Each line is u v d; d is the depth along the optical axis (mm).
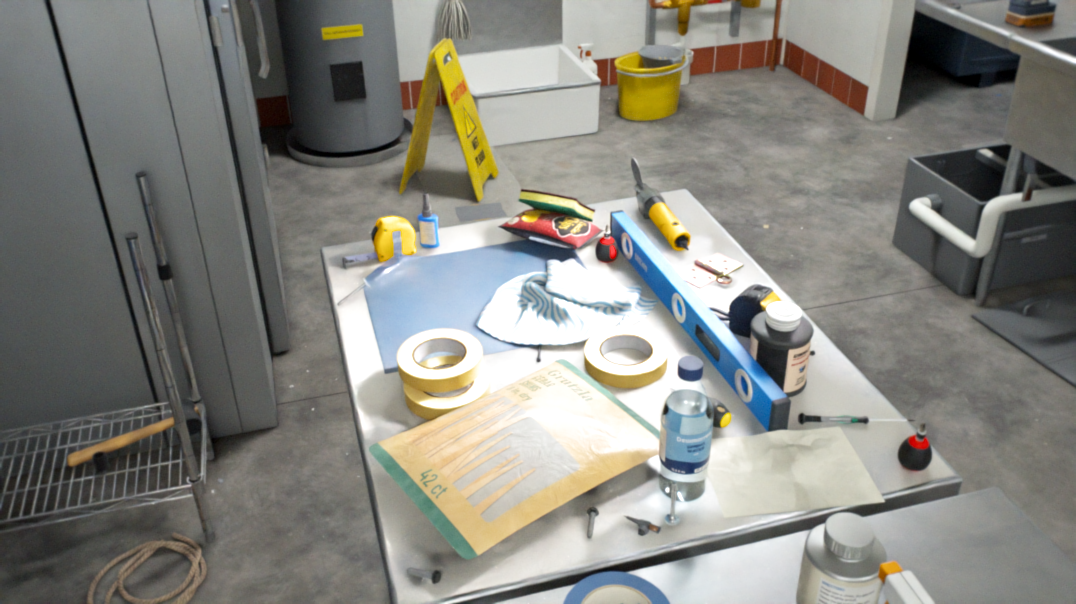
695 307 1552
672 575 1133
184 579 2344
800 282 3437
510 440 1296
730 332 1490
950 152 3512
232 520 2509
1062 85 2728
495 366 1537
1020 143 2921
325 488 2602
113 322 2532
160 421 2494
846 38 4789
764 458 1334
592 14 5005
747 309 1549
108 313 2516
